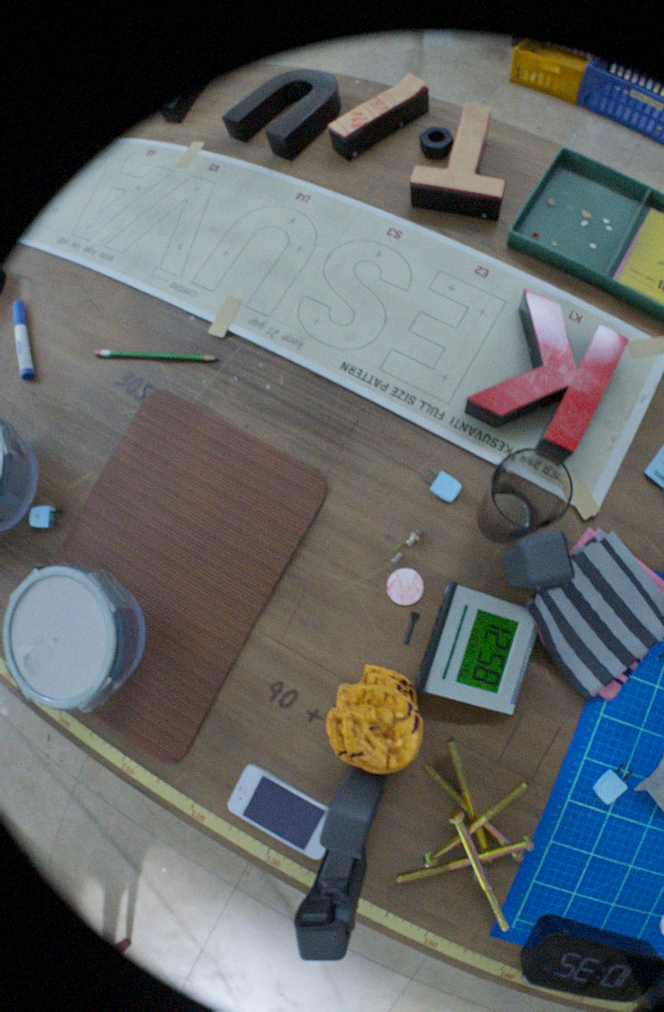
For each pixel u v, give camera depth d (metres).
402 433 0.510
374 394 0.510
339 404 0.514
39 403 0.518
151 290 0.527
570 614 0.479
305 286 0.524
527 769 0.471
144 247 0.534
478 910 0.455
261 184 0.542
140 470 0.503
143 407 0.511
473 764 0.472
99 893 1.188
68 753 1.238
